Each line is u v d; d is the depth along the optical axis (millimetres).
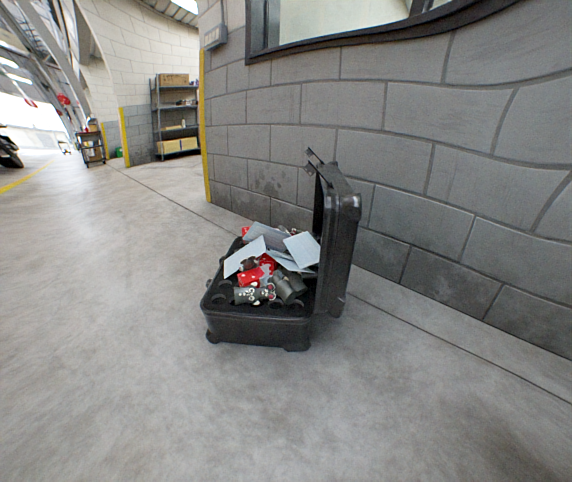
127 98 3247
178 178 2647
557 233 513
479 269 715
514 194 556
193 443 413
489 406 477
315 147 1014
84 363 540
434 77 581
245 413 503
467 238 719
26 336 605
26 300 744
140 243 1228
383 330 761
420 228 834
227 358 649
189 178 2623
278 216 1347
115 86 3027
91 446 388
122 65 2984
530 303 610
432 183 743
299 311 643
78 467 367
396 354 670
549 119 457
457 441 416
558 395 508
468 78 522
